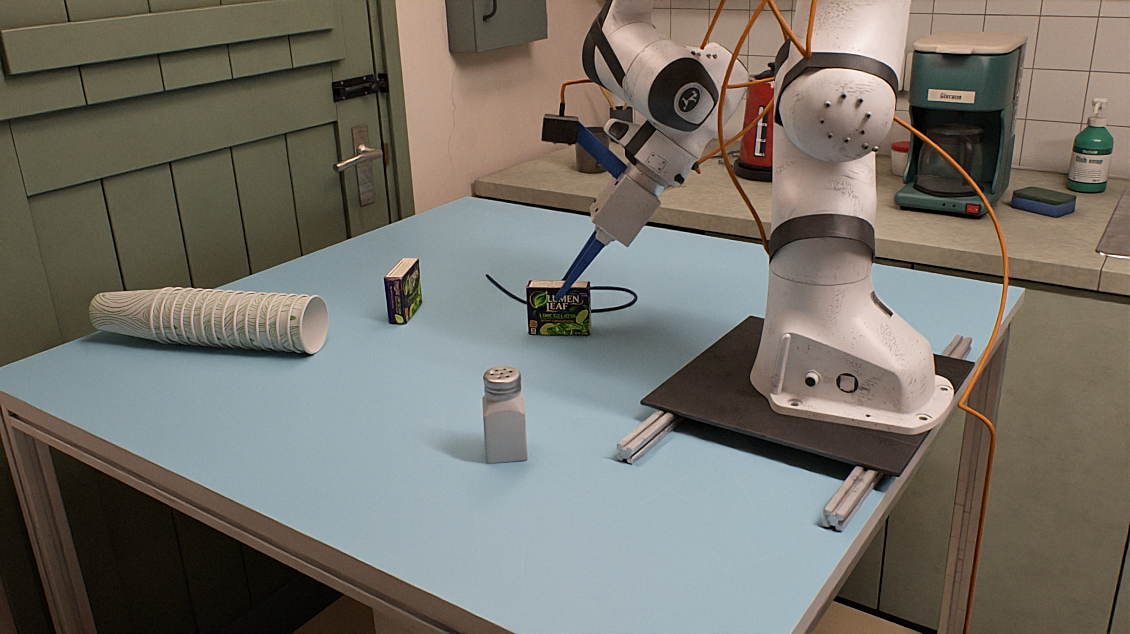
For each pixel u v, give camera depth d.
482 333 1.362
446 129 2.123
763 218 1.846
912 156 1.898
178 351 1.341
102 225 1.509
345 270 1.633
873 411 1.037
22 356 1.430
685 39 2.471
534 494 0.975
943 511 1.826
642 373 1.225
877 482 0.970
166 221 1.601
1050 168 2.088
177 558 1.741
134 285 1.573
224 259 1.711
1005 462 1.727
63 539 1.380
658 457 1.034
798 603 0.808
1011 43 1.710
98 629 1.619
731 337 1.255
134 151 1.521
